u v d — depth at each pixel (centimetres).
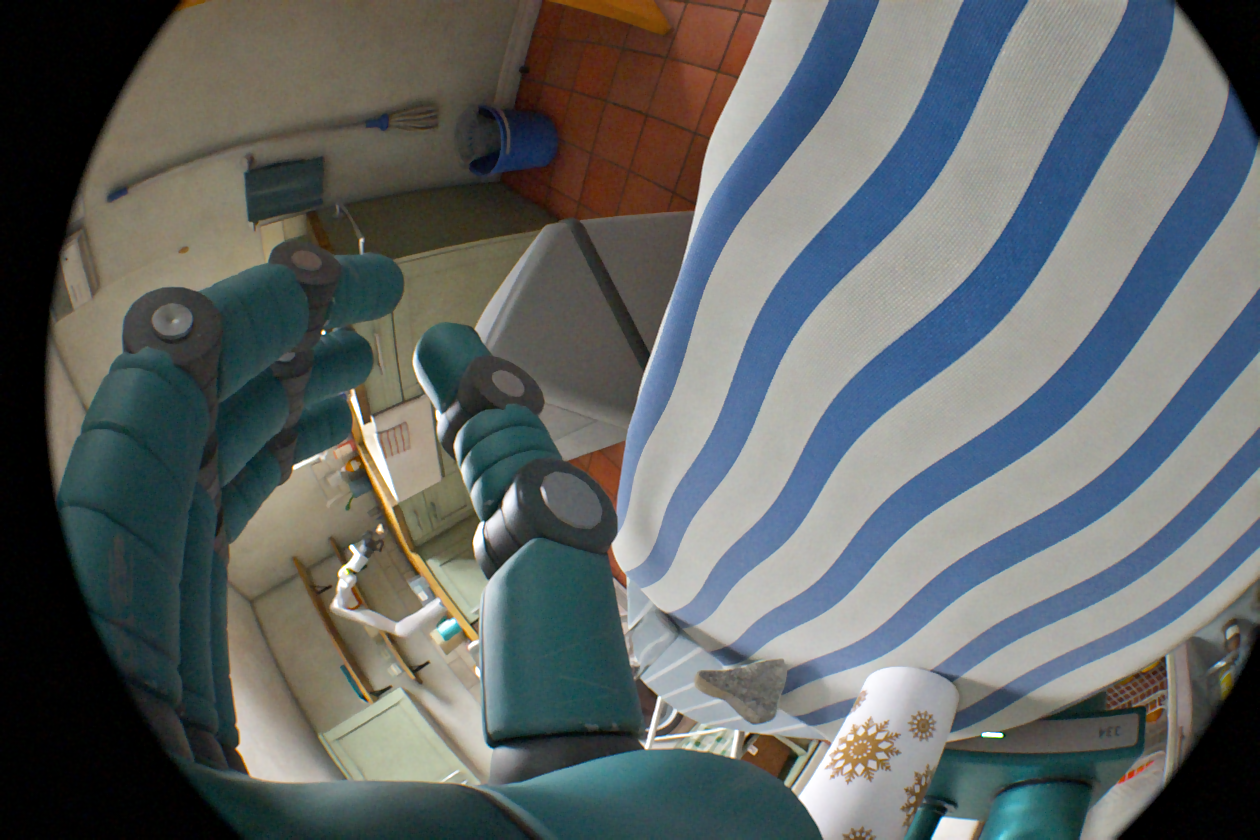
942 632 19.8
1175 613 9.1
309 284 5.5
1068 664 14.3
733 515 27.3
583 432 67.8
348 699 156.7
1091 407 12.1
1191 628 7.9
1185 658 36.7
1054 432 13.5
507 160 130.5
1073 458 13.1
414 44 99.5
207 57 39.9
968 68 10.6
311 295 5.7
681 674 42.5
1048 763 21.8
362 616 167.3
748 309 21.3
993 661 17.9
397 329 121.3
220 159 67.9
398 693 157.2
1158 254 8.3
